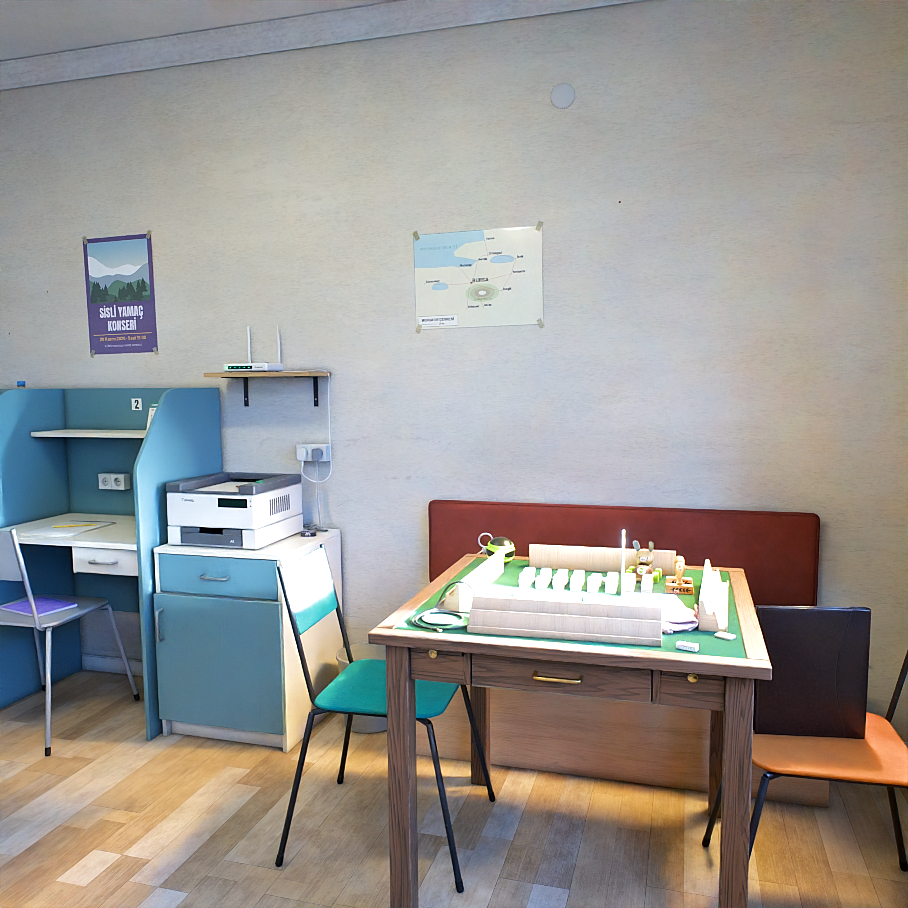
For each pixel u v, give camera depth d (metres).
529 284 2.963
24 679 3.387
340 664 3.024
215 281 3.332
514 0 2.844
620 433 2.925
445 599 1.991
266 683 2.837
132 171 3.392
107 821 2.428
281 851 2.188
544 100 2.883
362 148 3.094
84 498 3.593
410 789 1.872
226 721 2.901
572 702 2.660
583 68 2.834
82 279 3.517
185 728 3.016
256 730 2.869
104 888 2.107
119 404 3.490
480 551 2.837
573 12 2.824
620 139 2.822
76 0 2.890
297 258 3.217
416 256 3.075
